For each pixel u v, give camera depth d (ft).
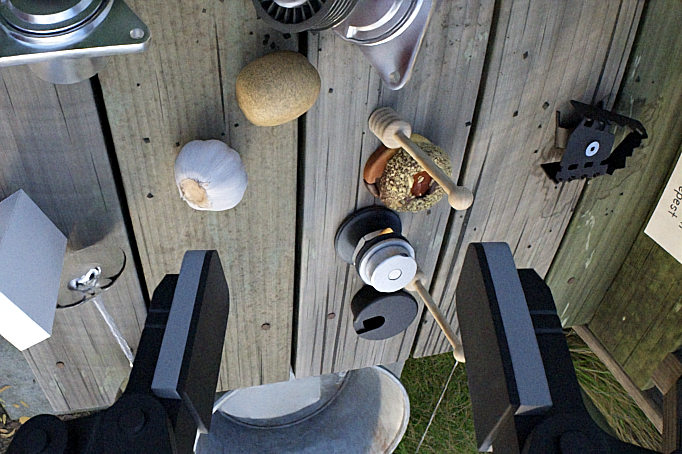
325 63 0.948
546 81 0.989
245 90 0.858
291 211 1.181
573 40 0.926
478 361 0.280
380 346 1.551
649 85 0.995
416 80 0.979
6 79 0.925
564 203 1.222
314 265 1.298
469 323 0.302
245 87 0.857
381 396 2.807
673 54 0.941
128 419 0.269
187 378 0.287
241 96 0.876
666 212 1.184
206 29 0.894
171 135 1.031
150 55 0.919
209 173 0.937
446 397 6.738
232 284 1.324
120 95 0.966
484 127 1.060
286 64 0.830
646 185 1.197
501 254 0.278
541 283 0.271
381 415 2.848
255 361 1.550
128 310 1.360
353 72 0.963
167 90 0.967
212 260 0.349
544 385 0.221
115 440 0.267
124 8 0.710
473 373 0.291
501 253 0.279
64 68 0.773
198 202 0.999
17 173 1.061
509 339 0.243
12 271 0.908
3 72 0.915
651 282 1.276
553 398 0.226
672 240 1.174
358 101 1.005
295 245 1.332
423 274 1.237
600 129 1.039
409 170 1.010
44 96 0.954
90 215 1.147
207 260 0.344
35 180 1.076
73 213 1.140
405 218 1.217
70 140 1.021
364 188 1.149
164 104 0.985
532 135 1.079
